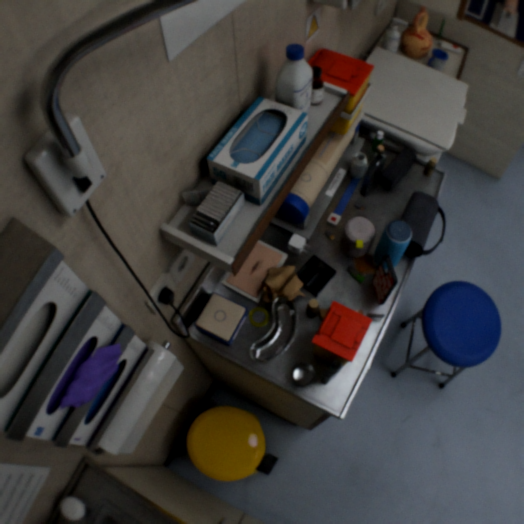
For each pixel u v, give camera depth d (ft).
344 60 3.601
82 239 1.910
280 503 5.224
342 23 3.893
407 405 5.828
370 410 5.816
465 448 5.470
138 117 1.881
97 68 1.460
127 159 1.966
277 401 4.298
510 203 7.450
